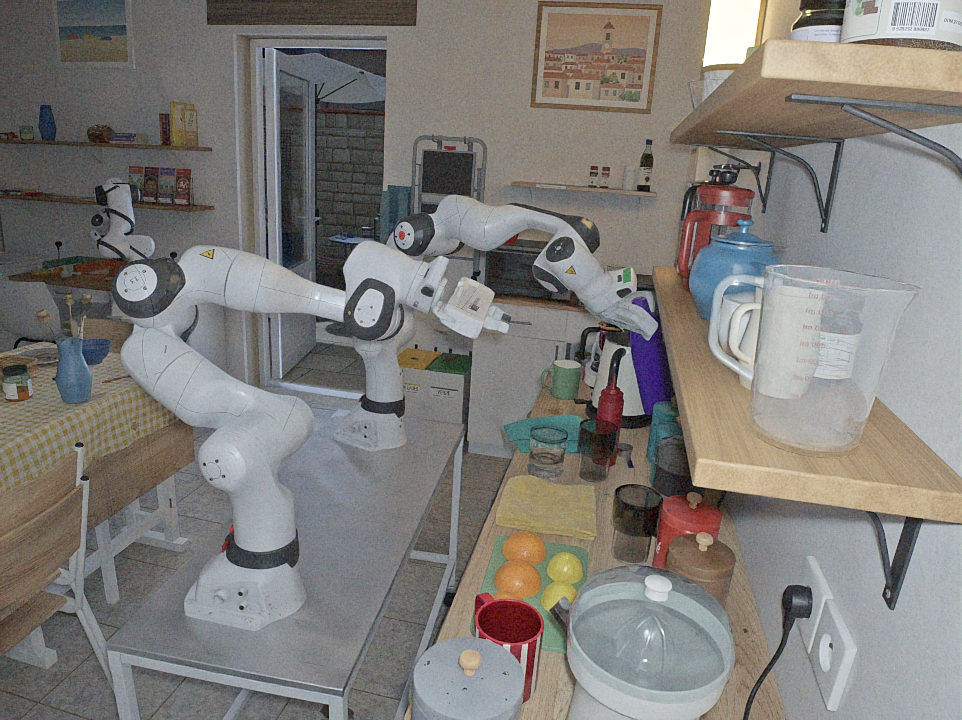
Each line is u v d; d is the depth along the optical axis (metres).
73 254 4.156
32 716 1.694
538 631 0.783
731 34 1.566
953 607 0.461
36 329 3.385
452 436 2.005
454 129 3.416
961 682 0.436
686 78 3.108
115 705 1.762
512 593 0.923
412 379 3.461
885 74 0.384
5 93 3.941
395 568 1.343
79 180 3.994
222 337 4.008
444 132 3.431
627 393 1.631
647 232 3.349
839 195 0.846
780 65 0.396
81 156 3.944
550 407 1.756
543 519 1.162
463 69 3.321
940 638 0.472
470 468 3.345
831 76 0.391
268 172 3.986
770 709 0.787
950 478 0.468
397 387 1.868
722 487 0.480
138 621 1.131
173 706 1.780
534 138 3.341
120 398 2.012
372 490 1.651
